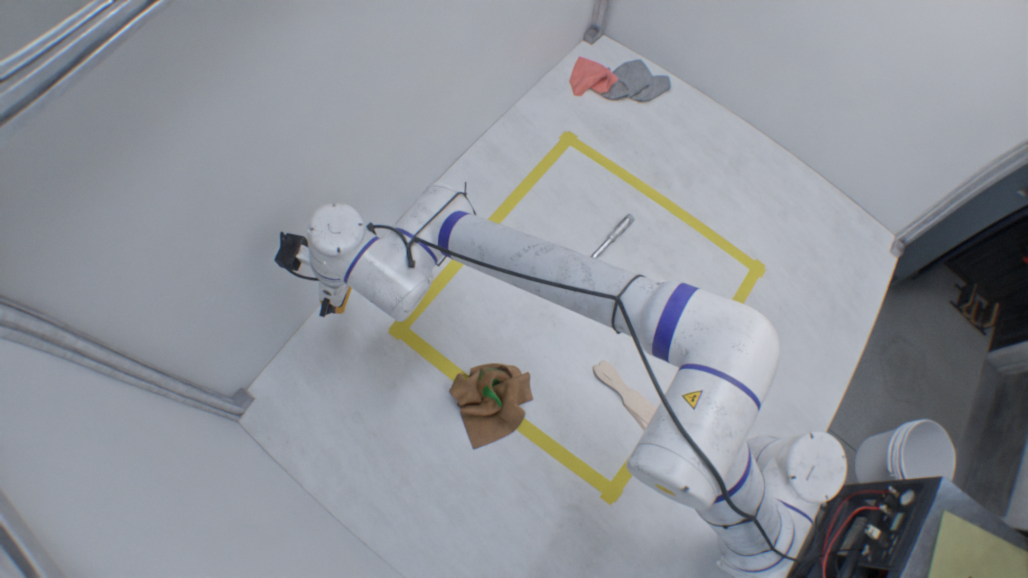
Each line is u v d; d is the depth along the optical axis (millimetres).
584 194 1535
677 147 1608
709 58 1558
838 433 2060
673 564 1187
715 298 693
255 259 1039
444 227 918
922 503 1316
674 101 1675
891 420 2078
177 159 708
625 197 1536
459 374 1308
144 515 512
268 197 960
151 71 572
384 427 1291
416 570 1171
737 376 618
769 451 1129
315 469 1247
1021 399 1934
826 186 1585
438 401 1319
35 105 434
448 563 1180
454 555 1188
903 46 1057
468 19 1133
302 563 786
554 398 1330
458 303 1410
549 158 1575
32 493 381
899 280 2217
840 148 1459
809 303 1437
